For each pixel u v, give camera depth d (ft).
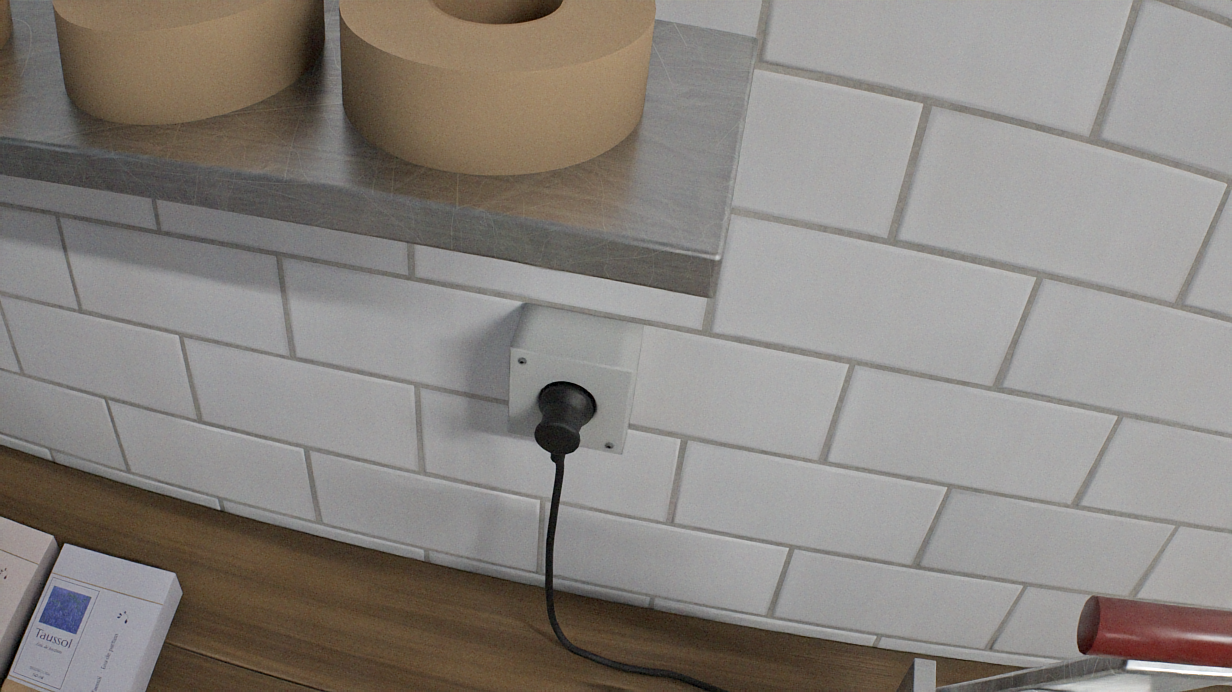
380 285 2.508
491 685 2.856
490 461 2.844
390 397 2.749
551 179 1.563
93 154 1.529
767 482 2.727
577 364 2.358
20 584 2.727
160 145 1.545
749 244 2.272
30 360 2.937
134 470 3.181
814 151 2.103
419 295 2.509
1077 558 2.746
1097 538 2.684
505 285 2.450
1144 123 1.920
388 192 1.506
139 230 2.525
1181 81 1.844
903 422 2.524
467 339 2.575
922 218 2.158
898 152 2.072
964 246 2.183
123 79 1.526
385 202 1.506
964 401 2.452
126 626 2.703
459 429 2.785
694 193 1.574
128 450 3.118
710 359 2.493
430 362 2.644
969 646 3.063
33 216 2.548
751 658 3.000
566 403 2.382
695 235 1.503
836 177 2.133
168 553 3.015
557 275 2.408
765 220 2.232
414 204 1.502
